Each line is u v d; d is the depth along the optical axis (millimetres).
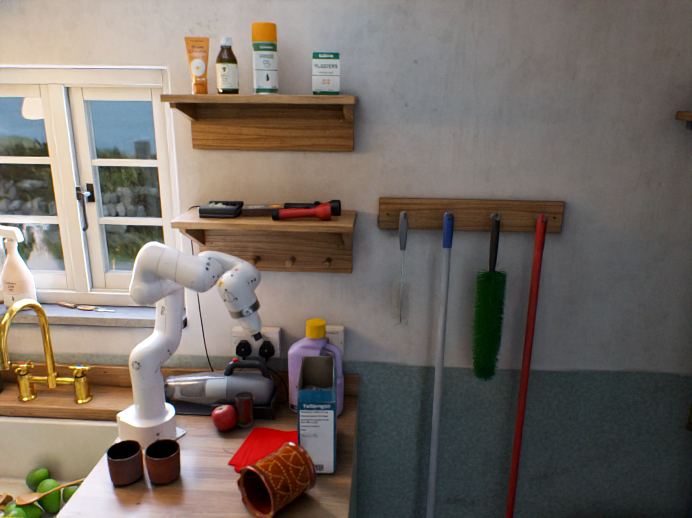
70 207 1751
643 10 1418
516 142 1530
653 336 1665
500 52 1467
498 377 1734
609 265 1612
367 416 1802
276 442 1506
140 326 1743
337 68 1408
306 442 1370
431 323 1697
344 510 1277
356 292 1683
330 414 1348
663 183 1537
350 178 1586
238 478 1275
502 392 1748
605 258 1607
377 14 1459
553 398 1743
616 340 1676
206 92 1438
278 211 1455
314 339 1596
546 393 1740
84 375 1726
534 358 1709
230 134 1553
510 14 1440
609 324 1663
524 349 1628
